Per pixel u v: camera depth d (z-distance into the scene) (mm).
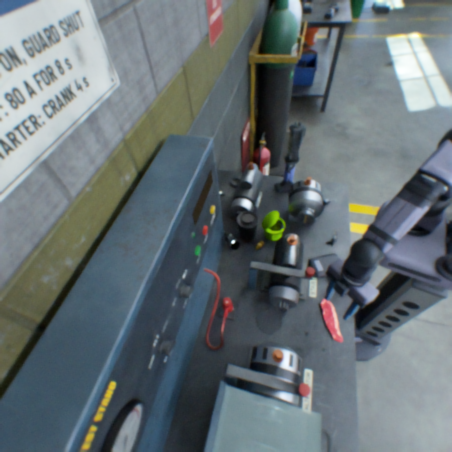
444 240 842
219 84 1225
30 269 416
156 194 590
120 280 463
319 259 999
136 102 620
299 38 1883
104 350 393
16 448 329
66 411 349
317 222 1138
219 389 620
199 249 712
